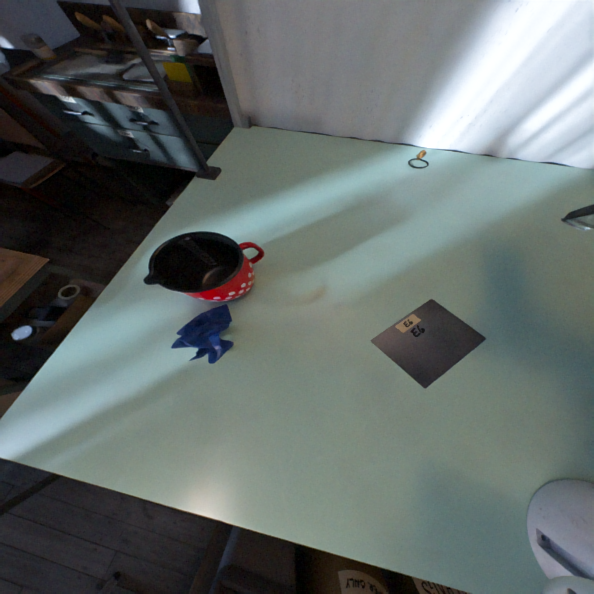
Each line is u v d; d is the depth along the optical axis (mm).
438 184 462
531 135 443
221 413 275
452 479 248
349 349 311
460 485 246
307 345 313
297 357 305
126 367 298
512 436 266
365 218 419
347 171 478
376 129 502
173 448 259
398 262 375
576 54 323
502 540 227
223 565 566
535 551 219
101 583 790
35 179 1068
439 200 441
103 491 901
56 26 823
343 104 459
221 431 267
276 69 423
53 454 256
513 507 238
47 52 703
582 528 203
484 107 416
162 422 270
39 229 1499
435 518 234
